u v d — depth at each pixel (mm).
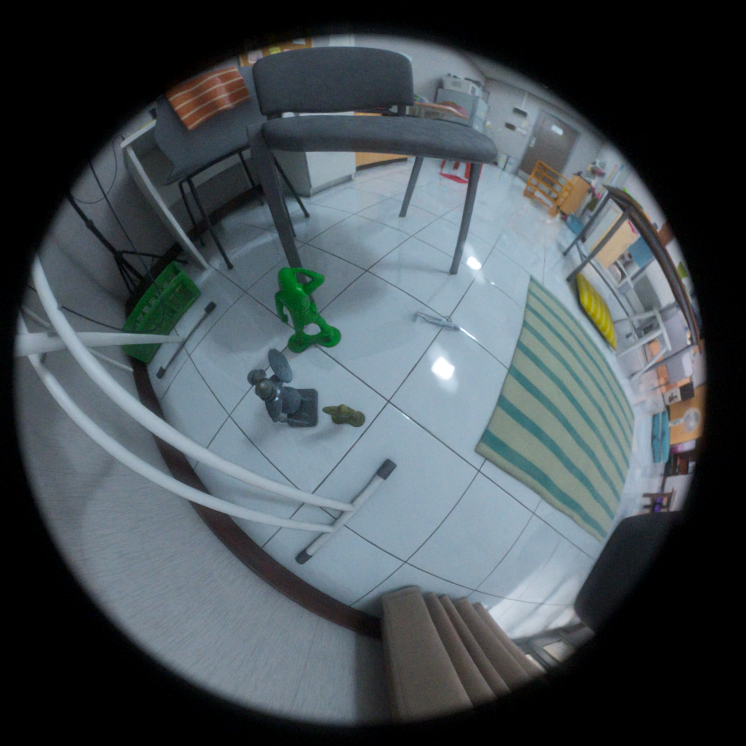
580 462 372
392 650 114
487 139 129
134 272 419
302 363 492
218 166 442
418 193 788
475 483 398
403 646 119
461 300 544
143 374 464
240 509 218
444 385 470
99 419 179
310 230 661
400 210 654
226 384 481
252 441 438
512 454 405
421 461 421
